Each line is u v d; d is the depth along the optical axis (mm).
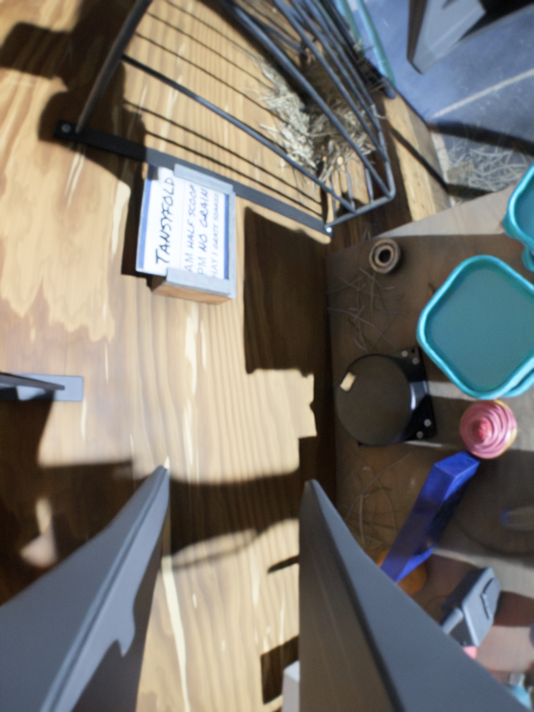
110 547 56
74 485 292
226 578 382
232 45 505
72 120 317
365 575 57
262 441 444
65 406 298
